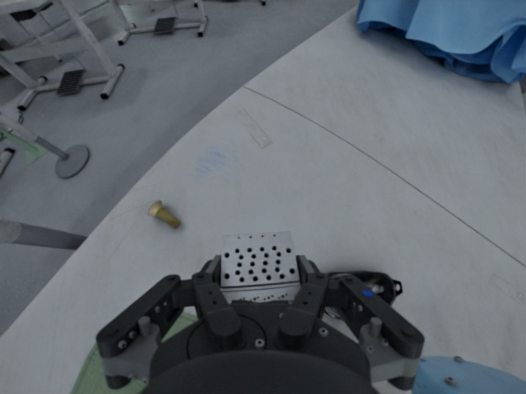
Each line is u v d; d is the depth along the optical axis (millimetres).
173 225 261
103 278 241
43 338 203
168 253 260
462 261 263
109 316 222
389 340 64
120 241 263
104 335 59
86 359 197
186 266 255
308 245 271
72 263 245
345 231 280
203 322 74
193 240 269
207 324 68
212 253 263
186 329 69
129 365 57
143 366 56
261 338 66
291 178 311
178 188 299
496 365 203
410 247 271
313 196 301
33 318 212
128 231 269
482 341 216
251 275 139
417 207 299
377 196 304
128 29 1852
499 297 240
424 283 250
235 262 146
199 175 309
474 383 87
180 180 305
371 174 320
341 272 236
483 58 438
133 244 262
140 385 190
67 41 1178
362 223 286
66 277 237
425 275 254
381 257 265
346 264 261
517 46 409
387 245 272
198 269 254
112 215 278
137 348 62
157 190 297
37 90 1464
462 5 355
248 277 138
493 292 243
